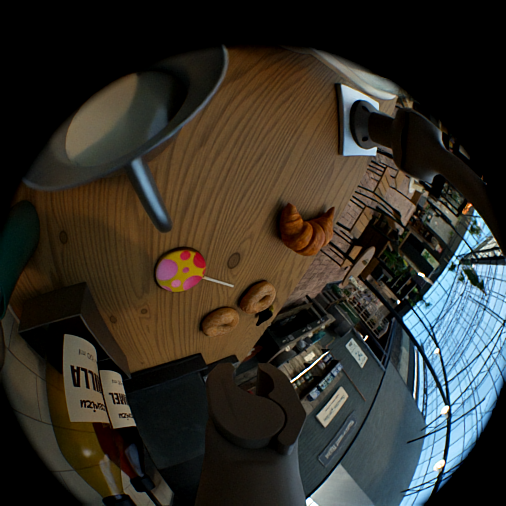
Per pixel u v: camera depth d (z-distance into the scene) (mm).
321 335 2941
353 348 3748
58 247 68
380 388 3224
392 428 2290
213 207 155
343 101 58
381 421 2433
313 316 3242
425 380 4597
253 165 133
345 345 3713
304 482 1258
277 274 337
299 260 341
